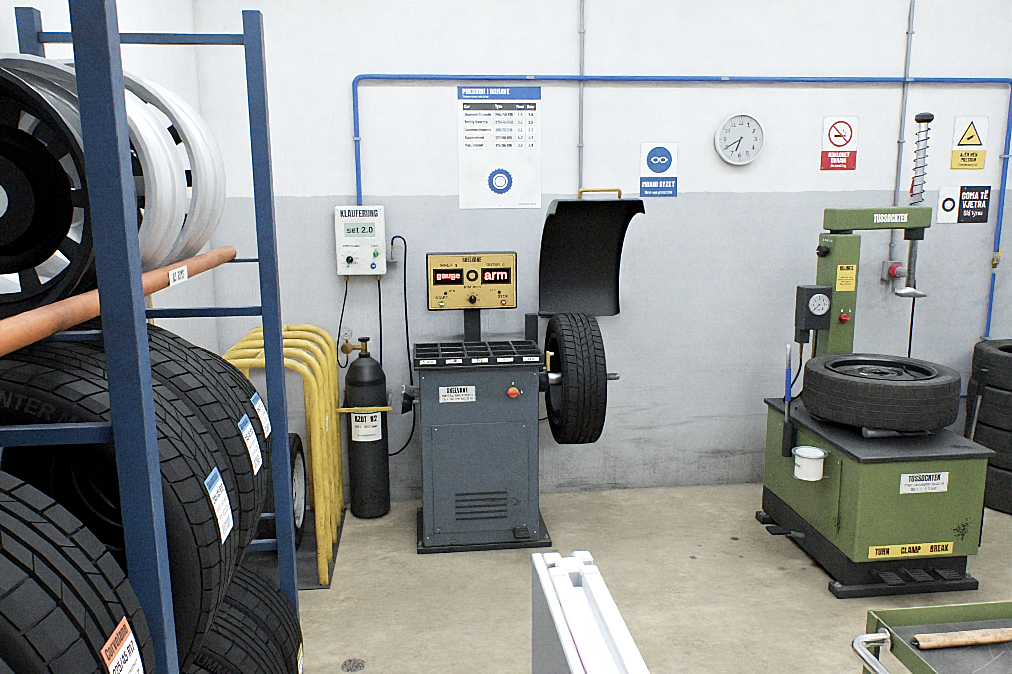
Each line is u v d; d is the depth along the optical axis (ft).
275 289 7.010
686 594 10.870
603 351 11.728
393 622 10.236
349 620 10.292
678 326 14.155
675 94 13.396
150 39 6.559
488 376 11.708
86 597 3.008
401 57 12.808
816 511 11.453
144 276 4.716
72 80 4.437
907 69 13.677
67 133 3.727
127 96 5.000
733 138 13.531
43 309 3.450
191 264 5.612
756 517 13.249
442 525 12.046
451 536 12.107
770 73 13.506
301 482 12.806
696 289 14.066
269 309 7.036
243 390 6.595
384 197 13.184
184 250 6.012
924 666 4.678
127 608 3.240
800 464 10.954
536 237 13.584
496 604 10.653
